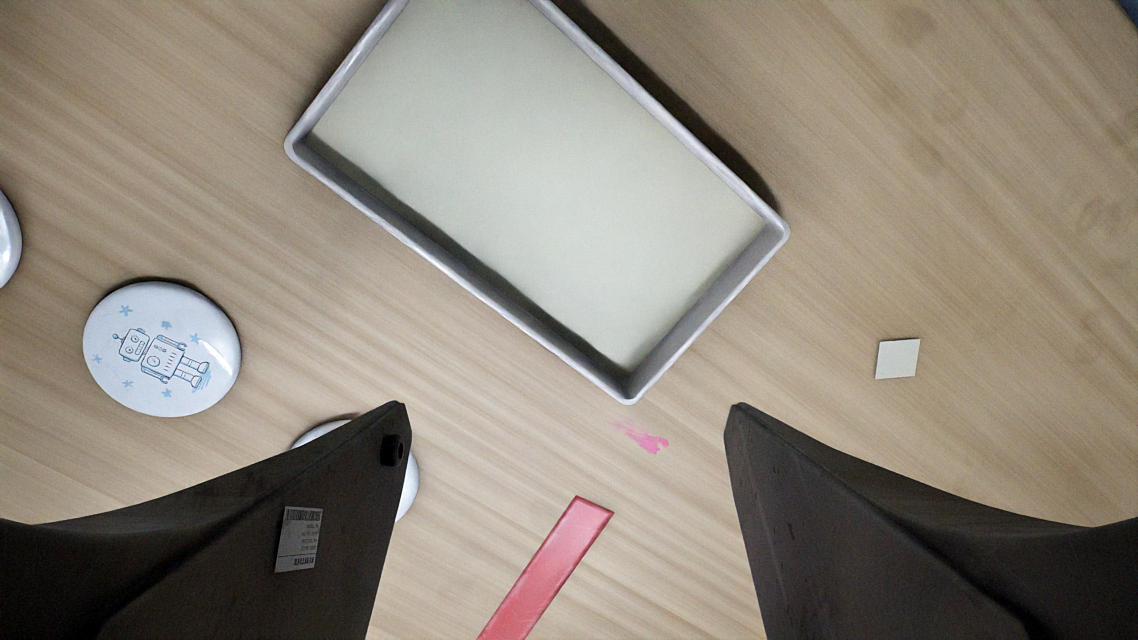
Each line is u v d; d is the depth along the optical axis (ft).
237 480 0.292
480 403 1.047
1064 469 1.245
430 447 1.059
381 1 0.855
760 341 1.078
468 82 0.885
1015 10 0.965
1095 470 1.256
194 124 0.870
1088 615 0.165
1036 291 1.117
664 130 0.938
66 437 0.977
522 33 0.875
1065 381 1.183
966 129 1.012
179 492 0.276
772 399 1.114
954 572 0.214
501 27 0.869
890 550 0.254
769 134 0.974
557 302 0.996
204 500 0.266
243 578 0.254
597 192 0.953
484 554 1.135
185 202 0.899
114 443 0.990
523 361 1.035
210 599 0.232
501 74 0.887
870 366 1.119
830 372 1.113
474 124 0.902
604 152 0.937
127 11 0.821
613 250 0.983
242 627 0.255
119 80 0.843
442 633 1.175
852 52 0.953
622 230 0.975
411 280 0.972
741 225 0.997
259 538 0.265
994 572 0.200
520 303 0.989
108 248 0.904
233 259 0.930
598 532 1.151
